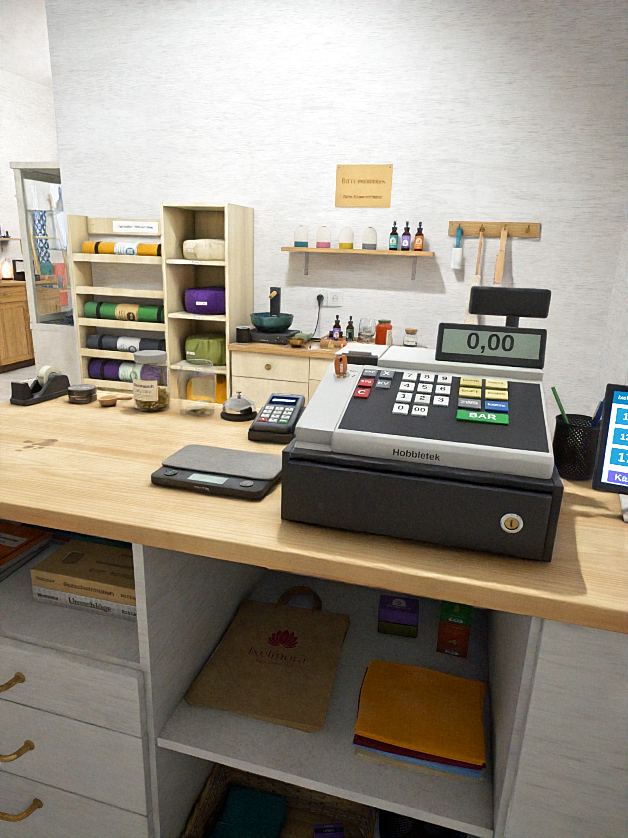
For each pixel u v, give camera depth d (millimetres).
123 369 3478
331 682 1038
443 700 967
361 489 733
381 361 919
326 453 756
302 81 2891
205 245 2932
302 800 1221
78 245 3353
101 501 837
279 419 1124
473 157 2775
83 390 1324
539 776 728
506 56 2625
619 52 2507
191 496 864
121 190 3317
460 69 2689
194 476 895
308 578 1404
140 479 919
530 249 2818
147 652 883
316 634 1165
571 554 733
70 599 1015
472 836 1080
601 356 2838
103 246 3302
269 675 1050
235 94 2997
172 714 983
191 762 1094
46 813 1033
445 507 708
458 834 1109
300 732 956
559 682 685
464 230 2861
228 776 1304
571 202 2714
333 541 745
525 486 687
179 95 3078
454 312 2998
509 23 2588
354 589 1365
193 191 3202
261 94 2962
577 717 691
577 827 734
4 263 5824
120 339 3432
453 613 1126
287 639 1147
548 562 712
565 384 2946
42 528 1243
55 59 3210
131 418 1237
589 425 1008
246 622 1194
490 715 1008
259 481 885
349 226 3023
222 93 3014
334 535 761
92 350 3454
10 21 4453
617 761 693
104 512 803
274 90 2939
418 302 3034
